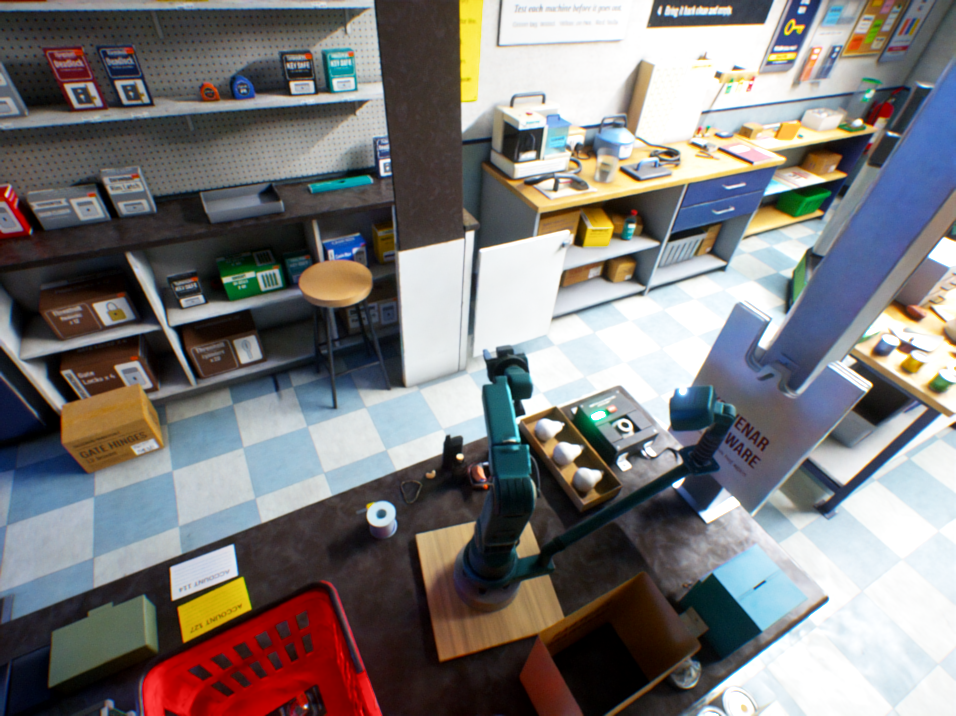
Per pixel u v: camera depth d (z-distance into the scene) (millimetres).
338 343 2686
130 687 896
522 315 2670
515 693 929
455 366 2720
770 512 2237
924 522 2252
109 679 903
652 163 2841
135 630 912
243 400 2508
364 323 2750
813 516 2237
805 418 888
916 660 1823
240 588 1030
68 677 853
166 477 2164
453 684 933
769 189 3842
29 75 1686
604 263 3400
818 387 849
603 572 1108
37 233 1873
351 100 2065
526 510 712
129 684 900
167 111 1795
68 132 1831
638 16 2643
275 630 831
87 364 2161
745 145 3176
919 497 2350
